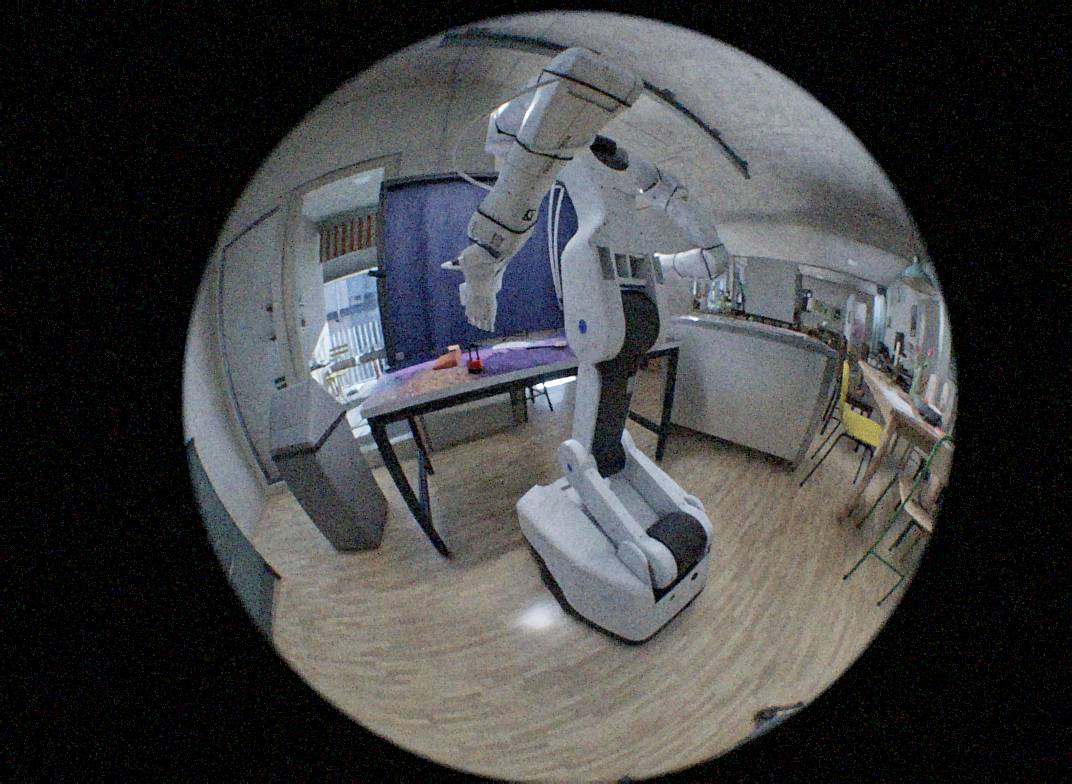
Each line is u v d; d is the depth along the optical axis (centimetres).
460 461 152.1
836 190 79.9
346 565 64.6
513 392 211.0
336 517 66.3
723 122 88.3
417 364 95.7
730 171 182.5
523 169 21.2
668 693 30.0
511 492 127.3
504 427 187.2
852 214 95.8
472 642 51.1
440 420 158.4
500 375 73.9
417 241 95.5
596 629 55.3
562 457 74.4
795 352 93.2
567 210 129.9
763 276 272.9
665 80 55.0
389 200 75.1
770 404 112.2
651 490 67.0
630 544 48.9
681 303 276.2
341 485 68.3
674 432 175.0
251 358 76.5
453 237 104.7
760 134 78.9
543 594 73.5
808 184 113.6
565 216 131.3
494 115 21.0
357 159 55.1
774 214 260.5
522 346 110.7
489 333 136.5
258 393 88.3
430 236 97.3
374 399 60.4
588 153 33.6
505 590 74.3
